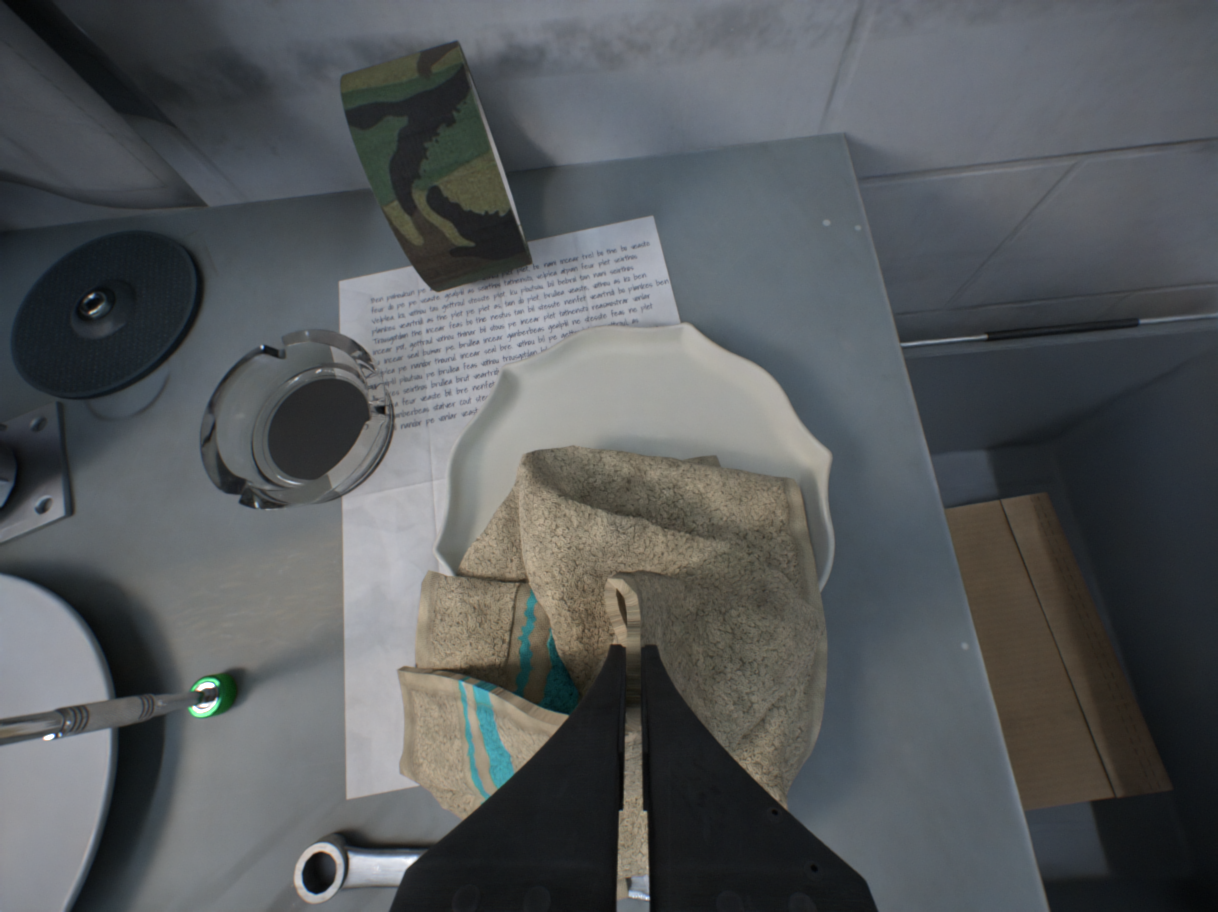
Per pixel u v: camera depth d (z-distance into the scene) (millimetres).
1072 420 662
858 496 271
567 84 303
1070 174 395
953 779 230
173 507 300
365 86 236
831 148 342
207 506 299
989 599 644
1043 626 630
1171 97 338
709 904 83
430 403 307
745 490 248
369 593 275
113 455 314
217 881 241
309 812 247
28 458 313
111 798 239
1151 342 509
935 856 222
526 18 268
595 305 318
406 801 245
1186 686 572
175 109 302
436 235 254
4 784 253
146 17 257
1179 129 362
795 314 307
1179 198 428
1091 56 308
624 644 170
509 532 243
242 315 338
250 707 263
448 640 227
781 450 274
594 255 330
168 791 254
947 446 715
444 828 240
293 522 292
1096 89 329
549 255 332
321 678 265
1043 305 577
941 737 236
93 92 211
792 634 203
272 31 266
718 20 275
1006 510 671
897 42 293
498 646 226
